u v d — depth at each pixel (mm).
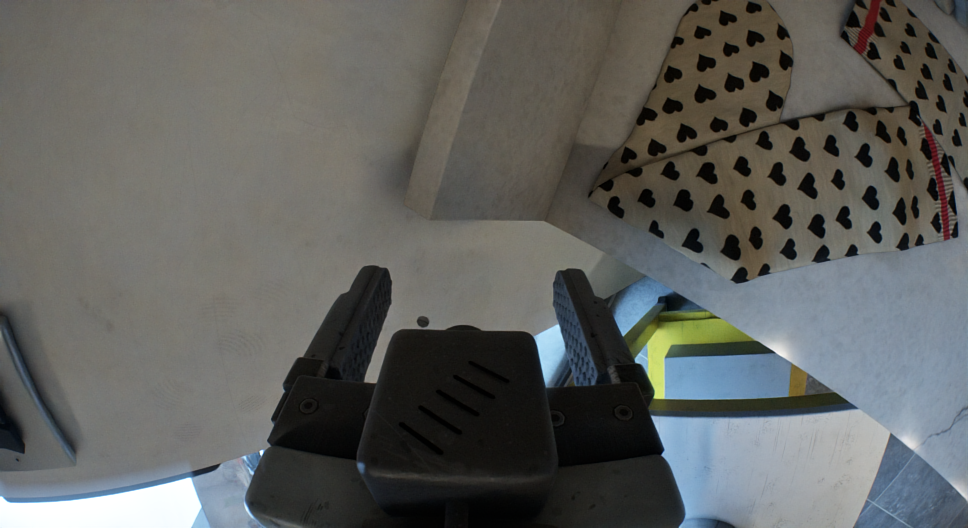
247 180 106
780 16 110
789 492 223
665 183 164
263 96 96
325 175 131
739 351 625
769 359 561
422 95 146
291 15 87
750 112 134
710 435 295
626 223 190
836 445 194
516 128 159
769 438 250
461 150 140
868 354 99
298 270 141
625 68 178
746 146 138
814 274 123
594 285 501
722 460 283
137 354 89
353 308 105
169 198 84
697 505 297
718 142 147
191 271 101
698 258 153
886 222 86
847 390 107
